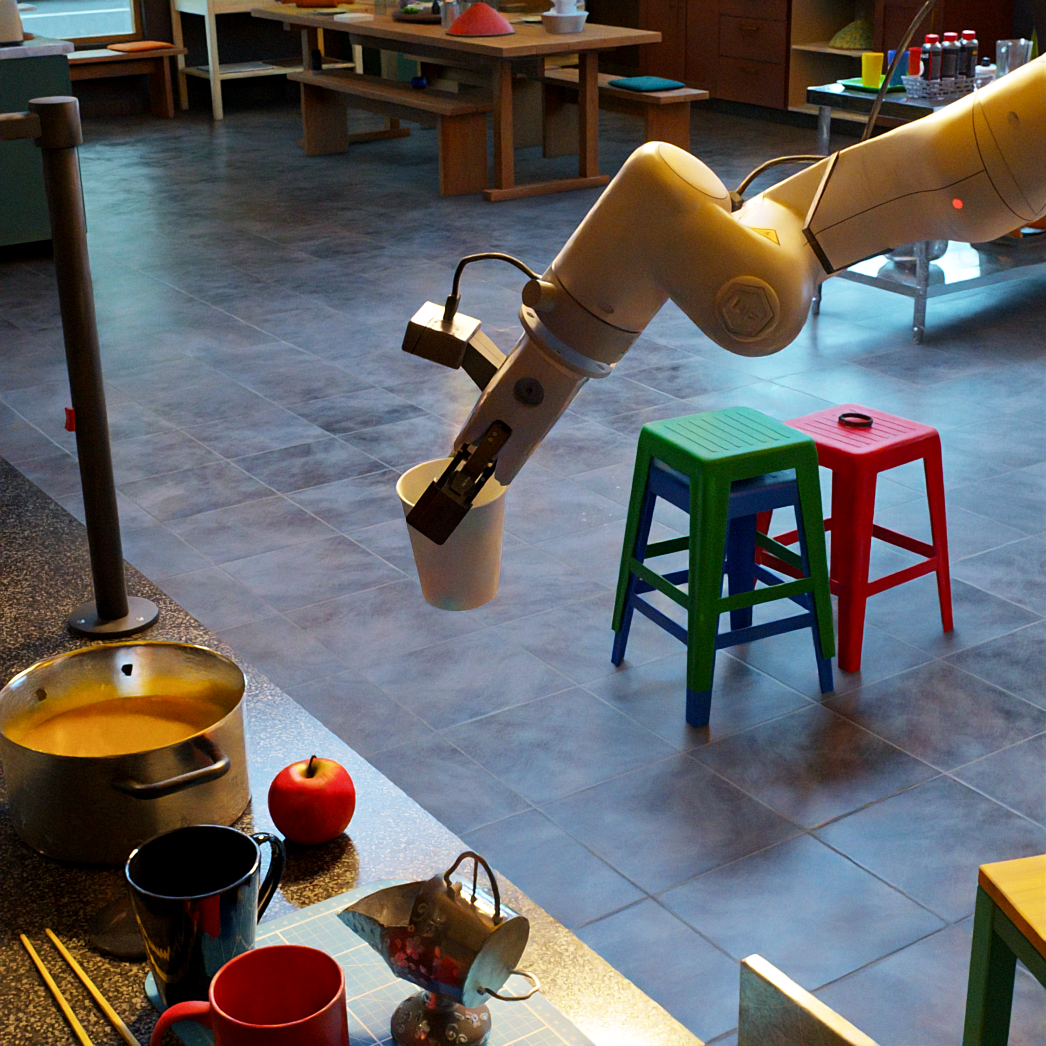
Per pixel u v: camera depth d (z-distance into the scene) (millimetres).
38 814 1329
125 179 8978
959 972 2646
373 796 1423
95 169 9268
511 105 8144
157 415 5282
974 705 3448
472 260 1157
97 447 1668
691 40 10695
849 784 3172
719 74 10535
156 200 8439
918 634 3755
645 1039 1130
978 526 4327
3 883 1313
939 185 1023
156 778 1311
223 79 11411
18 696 1415
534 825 3060
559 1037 1129
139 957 1220
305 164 9294
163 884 1178
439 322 1166
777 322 1059
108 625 1723
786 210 1132
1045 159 994
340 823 1343
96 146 9967
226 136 10218
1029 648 3682
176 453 4952
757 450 3286
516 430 1138
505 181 8254
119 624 1725
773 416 5166
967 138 1008
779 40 10032
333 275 6929
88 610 1758
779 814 3080
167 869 1179
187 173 9107
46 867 1333
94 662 1468
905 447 3552
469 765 3262
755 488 3314
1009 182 1004
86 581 1847
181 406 5362
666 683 3561
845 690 3518
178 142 10046
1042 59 1006
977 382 5444
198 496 4624
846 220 1137
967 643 3710
